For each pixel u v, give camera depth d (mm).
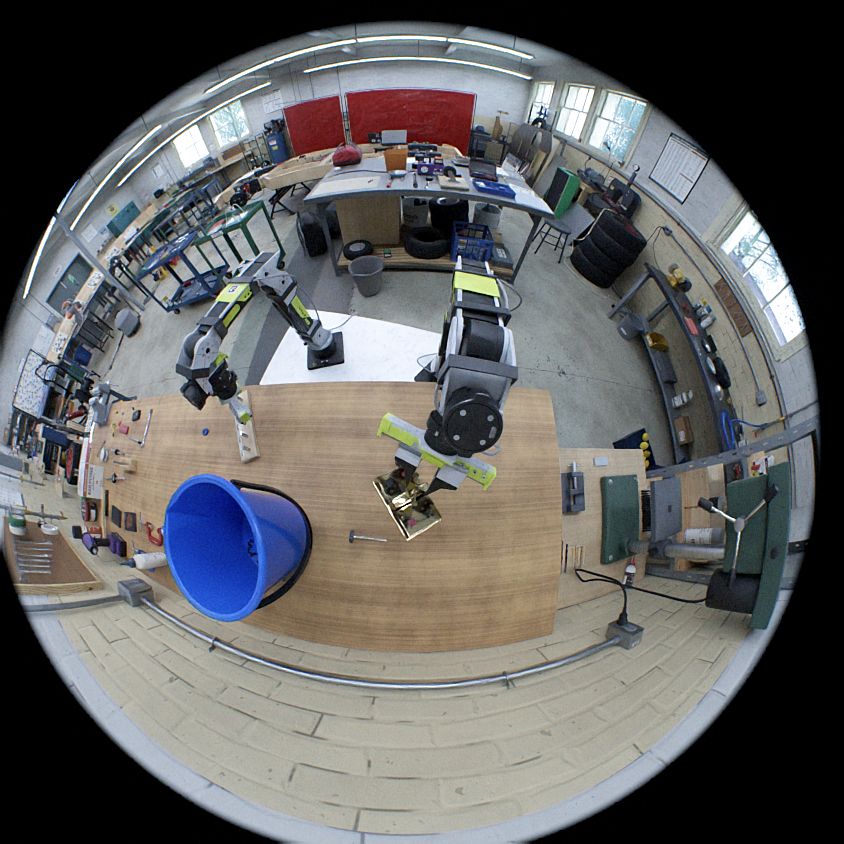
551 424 636
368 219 1596
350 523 576
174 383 1704
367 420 640
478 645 490
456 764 134
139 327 2001
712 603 167
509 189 1086
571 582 653
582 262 1895
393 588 536
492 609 517
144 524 551
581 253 1857
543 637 484
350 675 379
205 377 368
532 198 1099
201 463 611
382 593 533
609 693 182
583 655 326
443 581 540
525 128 1497
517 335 1762
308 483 600
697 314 952
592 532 694
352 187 1089
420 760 149
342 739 186
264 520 375
